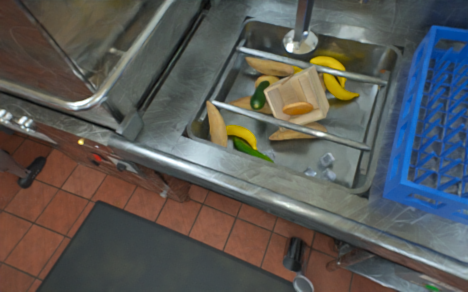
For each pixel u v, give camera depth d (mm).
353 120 1019
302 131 851
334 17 1016
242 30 1057
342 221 652
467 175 722
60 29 603
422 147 760
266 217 1595
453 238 690
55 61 652
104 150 958
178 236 1576
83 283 1509
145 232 1599
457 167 765
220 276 1472
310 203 745
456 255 674
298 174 783
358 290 1414
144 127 888
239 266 1486
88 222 1650
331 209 735
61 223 1667
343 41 1007
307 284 1387
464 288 639
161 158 757
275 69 1080
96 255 1565
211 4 1104
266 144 1001
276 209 701
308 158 966
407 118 761
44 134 1087
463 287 636
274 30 1076
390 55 979
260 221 1588
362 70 1081
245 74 1150
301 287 1408
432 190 641
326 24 1033
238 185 707
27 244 1629
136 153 775
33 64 713
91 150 1030
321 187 762
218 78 978
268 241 1540
